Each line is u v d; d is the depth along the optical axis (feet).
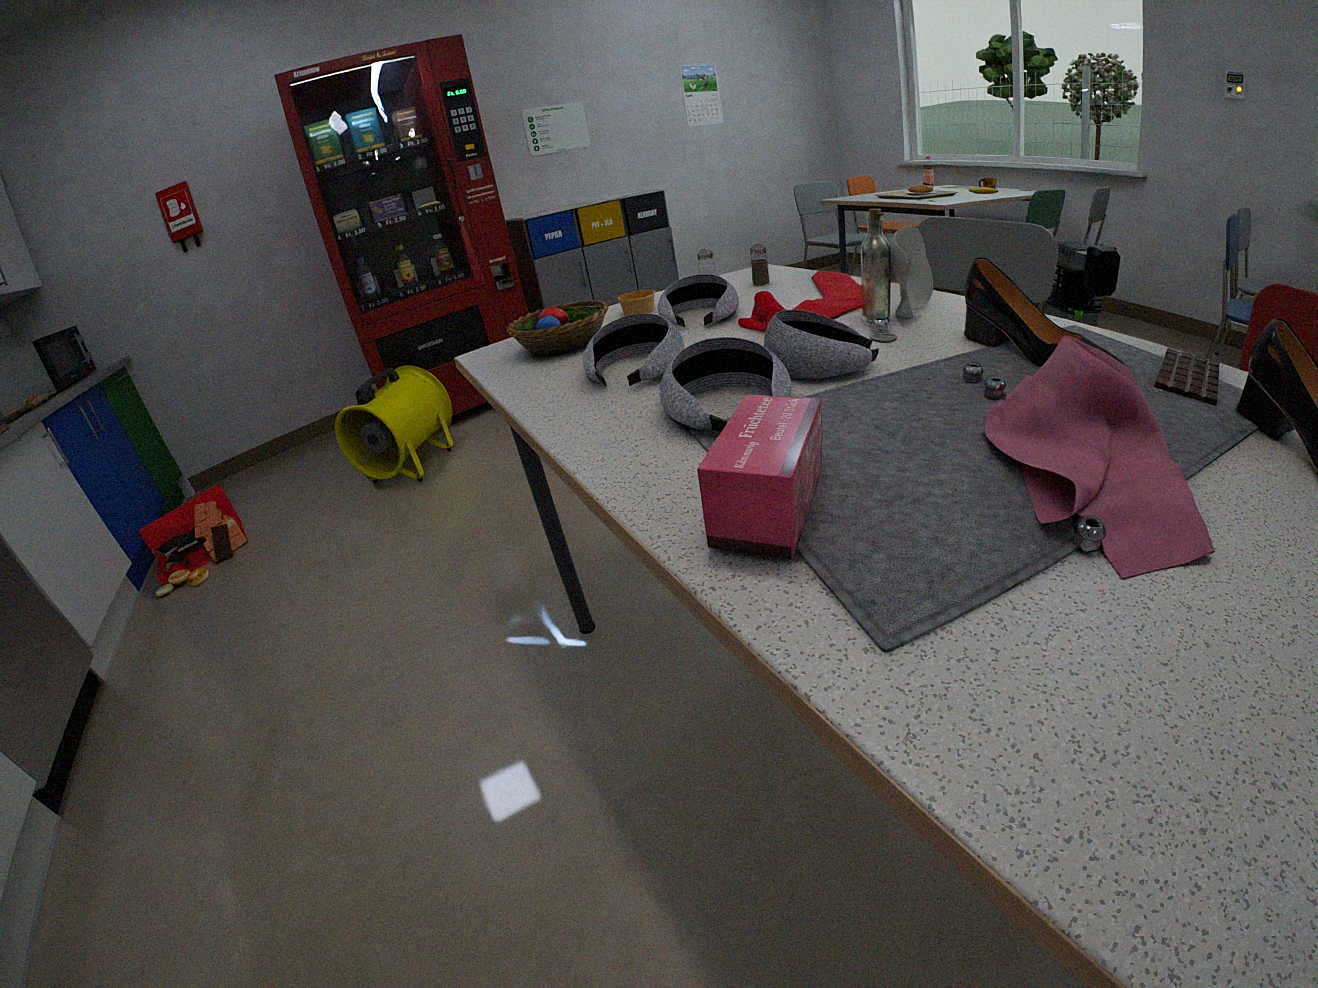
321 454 8.952
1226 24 4.607
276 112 7.048
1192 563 0.929
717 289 3.120
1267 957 0.335
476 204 7.450
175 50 5.653
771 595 1.148
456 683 4.116
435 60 6.194
